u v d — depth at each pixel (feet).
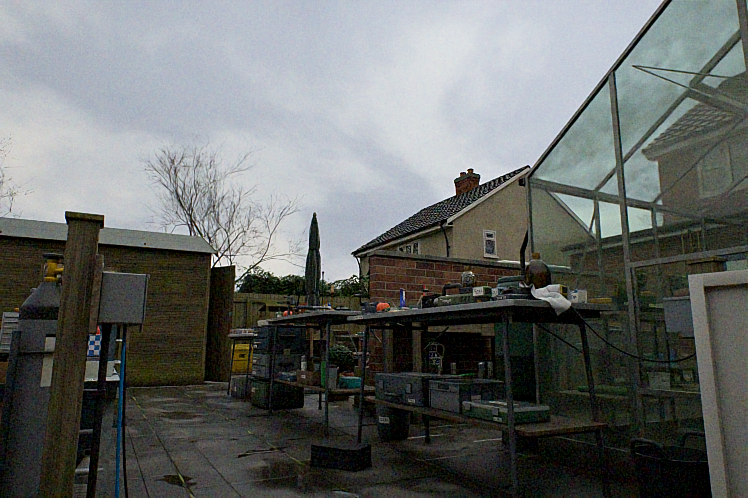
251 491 7.111
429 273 16.426
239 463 8.767
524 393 10.208
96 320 4.151
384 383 9.786
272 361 16.248
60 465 4.060
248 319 38.192
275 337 15.571
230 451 9.750
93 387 5.611
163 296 24.814
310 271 22.369
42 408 4.715
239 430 12.102
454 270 16.919
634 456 5.751
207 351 27.174
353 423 13.242
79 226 4.386
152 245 25.228
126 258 24.305
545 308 7.216
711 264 6.460
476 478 7.843
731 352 3.140
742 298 3.126
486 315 7.000
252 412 15.306
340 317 13.668
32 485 4.590
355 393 11.995
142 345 24.045
